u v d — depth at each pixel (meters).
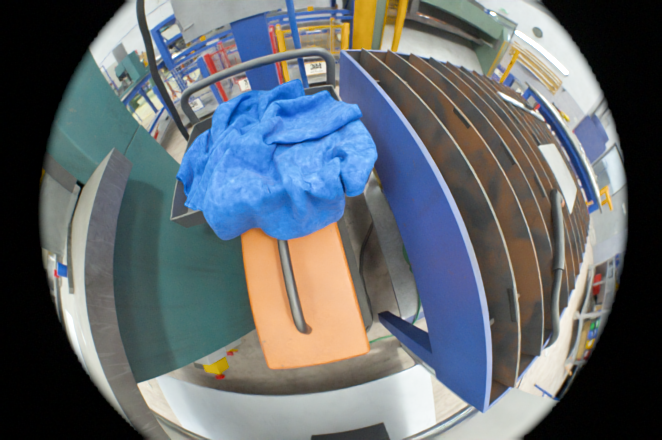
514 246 0.201
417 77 0.340
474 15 0.675
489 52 1.198
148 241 0.260
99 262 0.077
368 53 0.364
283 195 0.256
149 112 1.871
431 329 0.274
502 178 0.212
